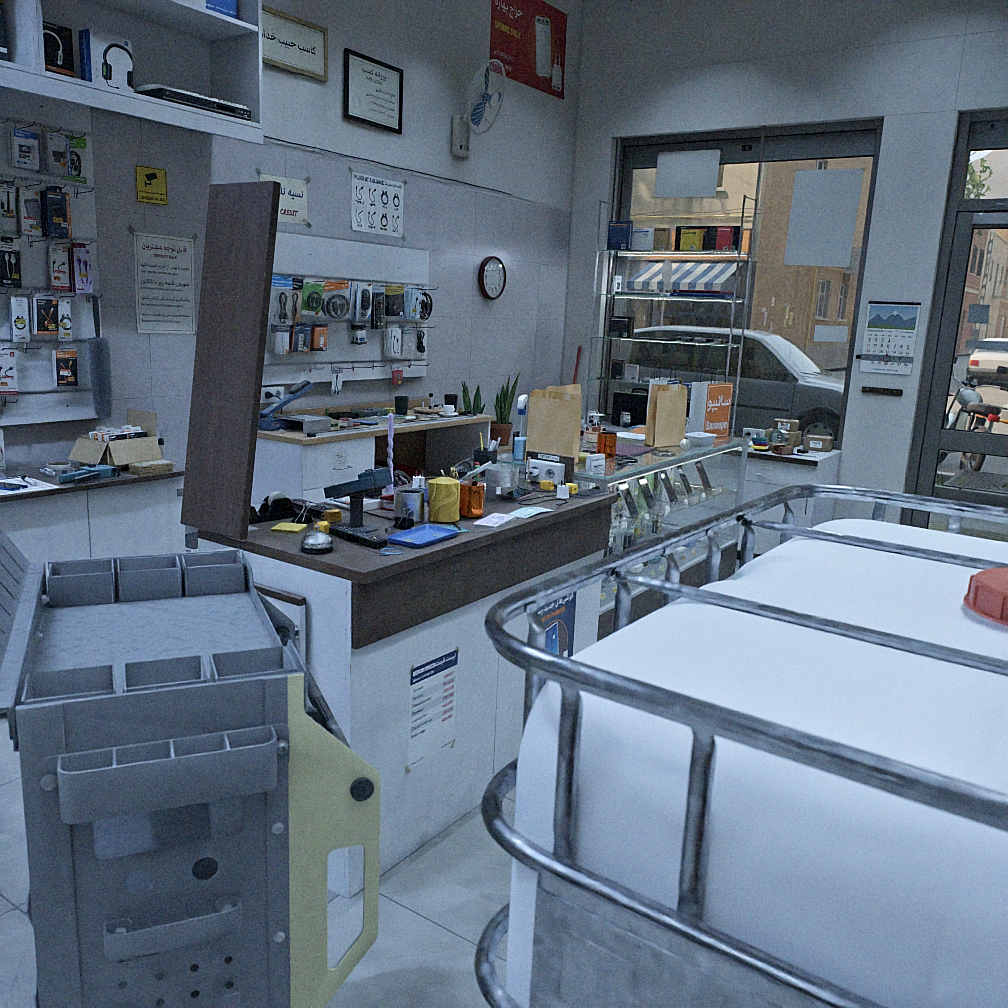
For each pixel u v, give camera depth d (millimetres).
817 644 1044
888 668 981
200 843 1194
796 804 805
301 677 1196
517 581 2719
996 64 4945
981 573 1202
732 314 5797
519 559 2708
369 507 2728
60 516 3240
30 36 3002
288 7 4225
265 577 2304
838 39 5378
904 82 5214
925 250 5288
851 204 5567
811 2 5431
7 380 3368
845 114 5420
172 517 3637
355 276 4821
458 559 2443
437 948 2155
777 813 810
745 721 762
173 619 1536
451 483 2592
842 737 833
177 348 4020
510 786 1087
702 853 828
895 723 848
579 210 6534
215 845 1203
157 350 3938
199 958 1230
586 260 6565
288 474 4147
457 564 2443
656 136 6188
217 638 1459
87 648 1395
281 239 4367
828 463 5526
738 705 892
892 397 5517
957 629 1119
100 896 1155
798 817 800
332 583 2164
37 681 1166
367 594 2152
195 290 4049
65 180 3456
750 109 5734
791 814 804
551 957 932
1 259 3278
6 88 3228
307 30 4325
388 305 4999
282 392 4517
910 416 5475
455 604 2466
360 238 4849
